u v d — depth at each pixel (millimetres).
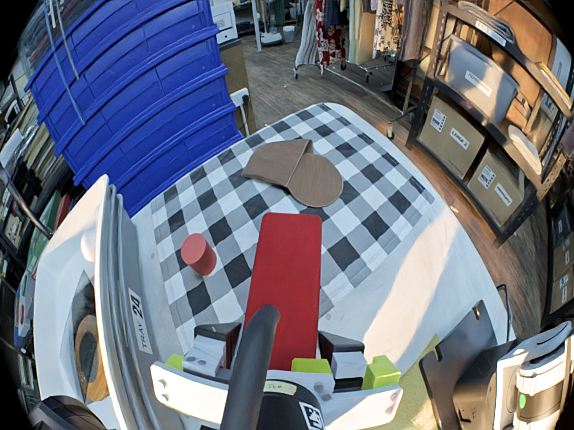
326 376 90
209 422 138
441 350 148
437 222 238
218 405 83
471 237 983
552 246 658
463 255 208
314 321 163
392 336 176
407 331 176
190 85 468
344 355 120
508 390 57
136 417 77
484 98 685
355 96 1867
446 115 1000
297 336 157
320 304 201
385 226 241
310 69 2308
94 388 94
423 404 129
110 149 393
